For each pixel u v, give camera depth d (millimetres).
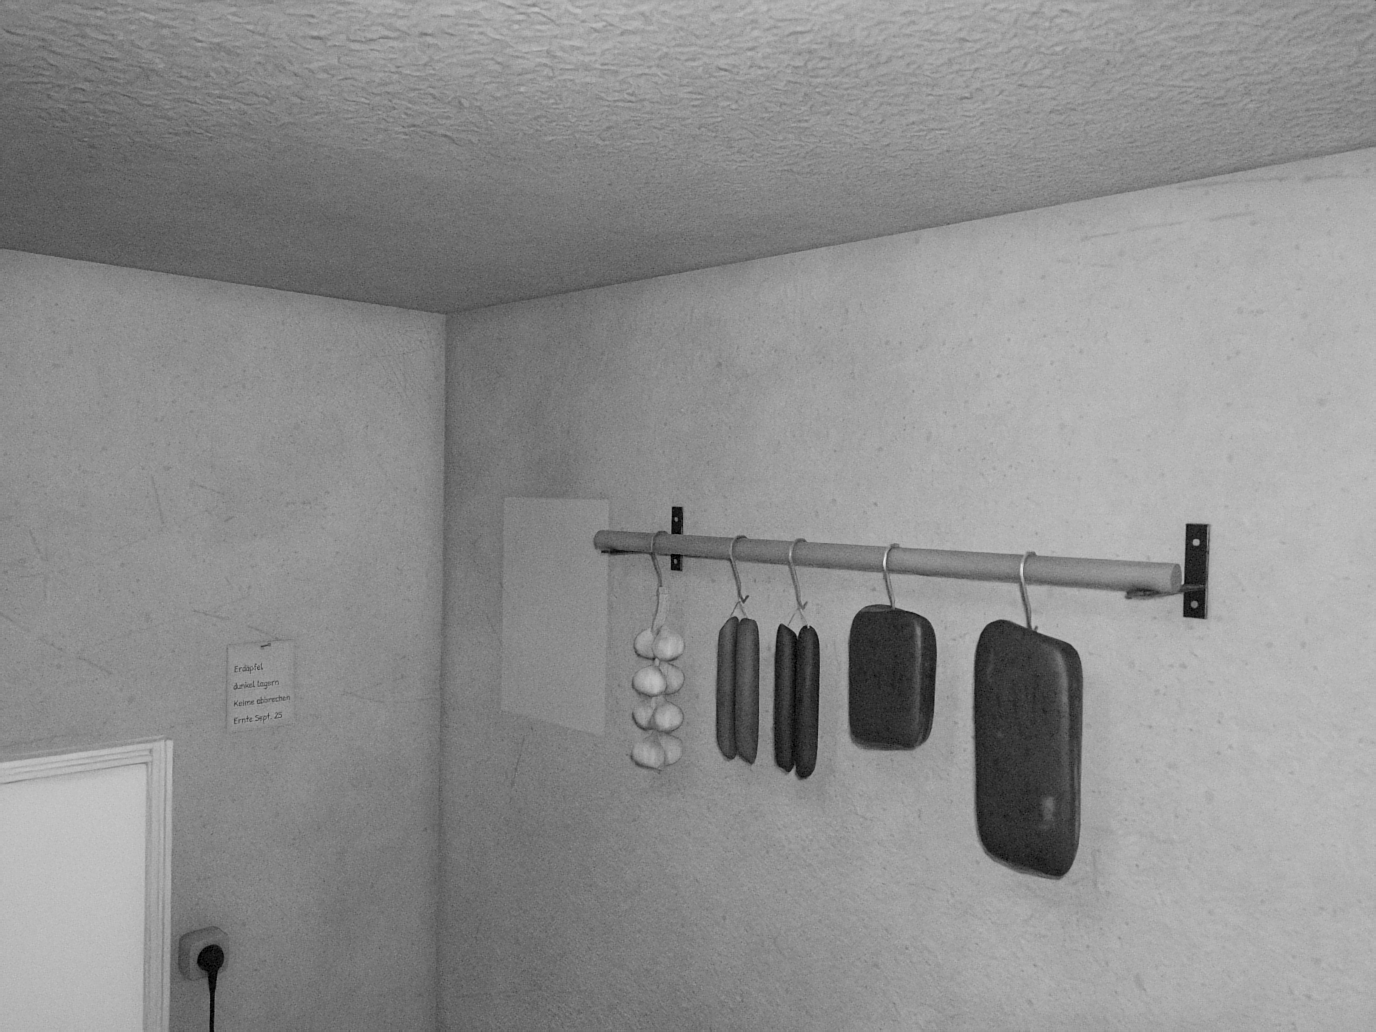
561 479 1929
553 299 1942
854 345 1487
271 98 980
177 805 1850
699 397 1692
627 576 1809
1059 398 1283
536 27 817
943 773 1394
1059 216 1283
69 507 1722
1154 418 1207
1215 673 1164
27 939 1063
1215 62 862
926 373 1409
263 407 1931
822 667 1528
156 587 1815
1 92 984
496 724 2067
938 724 1399
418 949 2184
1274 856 1125
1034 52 847
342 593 2046
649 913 1775
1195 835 1179
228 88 958
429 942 2201
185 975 1846
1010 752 1160
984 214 1332
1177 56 852
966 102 956
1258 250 1133
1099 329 1250
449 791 2179
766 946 1602
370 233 1494
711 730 1677
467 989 2136
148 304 1794
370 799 2099
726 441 1653
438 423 2178
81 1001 1096
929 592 1407
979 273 1355
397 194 1292
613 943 1837
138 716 1802
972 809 1365
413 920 2173
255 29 833
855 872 1490
